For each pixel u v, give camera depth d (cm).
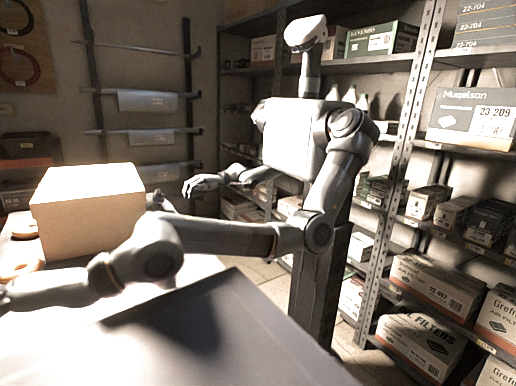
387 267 156.2
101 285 35.1
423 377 134.7
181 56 249.0
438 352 131.7
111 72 229.1
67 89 216.0
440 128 114.8
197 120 284.0
